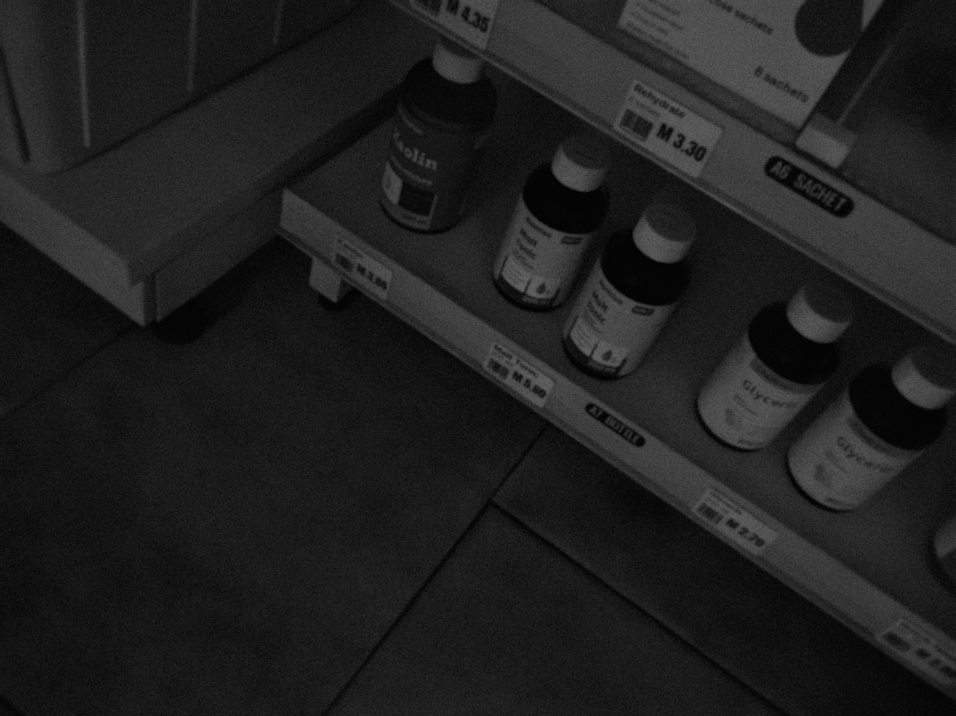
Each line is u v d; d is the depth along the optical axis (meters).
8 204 0.668
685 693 0.643
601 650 0.648
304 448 0.691
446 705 0.597
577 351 0.624
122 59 0.604
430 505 0.687
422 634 0.623
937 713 0.681
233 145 0.690
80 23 0.549
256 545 0.634
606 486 0.737
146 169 0.652
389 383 0.748
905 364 0.534
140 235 0.613
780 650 0.682
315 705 0.577
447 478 0.705
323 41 0.800
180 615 0.592
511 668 0.623
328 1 0.783
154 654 0.573
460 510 0.690
